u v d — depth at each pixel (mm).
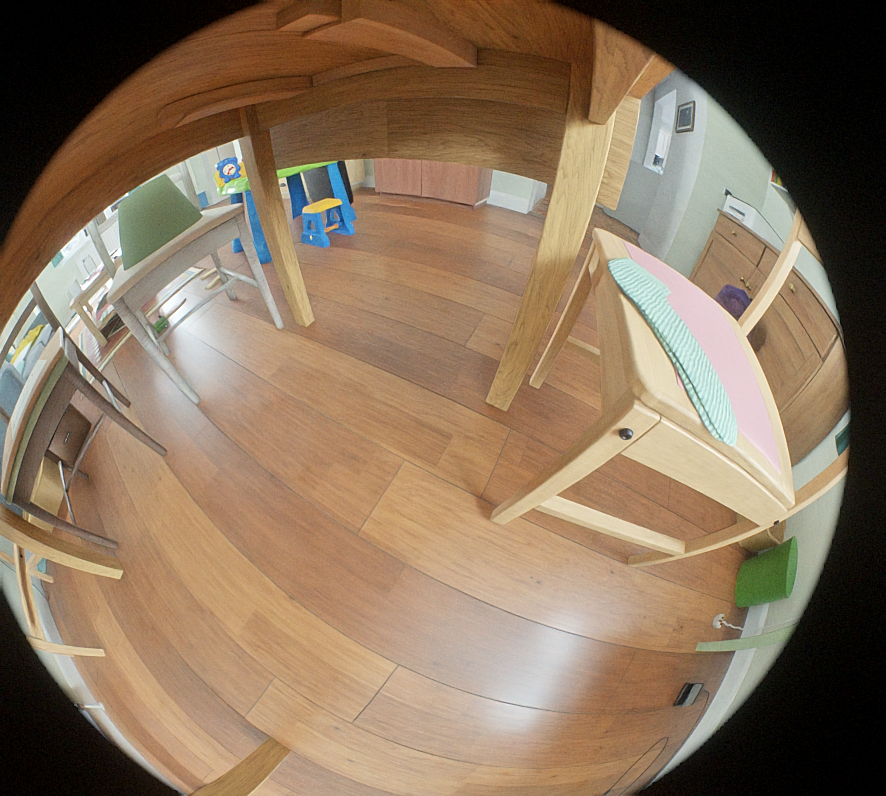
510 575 464
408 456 603
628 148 152
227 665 332
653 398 140
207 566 454
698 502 486
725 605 271
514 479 570
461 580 465
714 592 319
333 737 263
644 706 196
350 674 360
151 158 163
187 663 306
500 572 469
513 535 507
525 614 418
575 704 274
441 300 892
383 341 787
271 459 598
